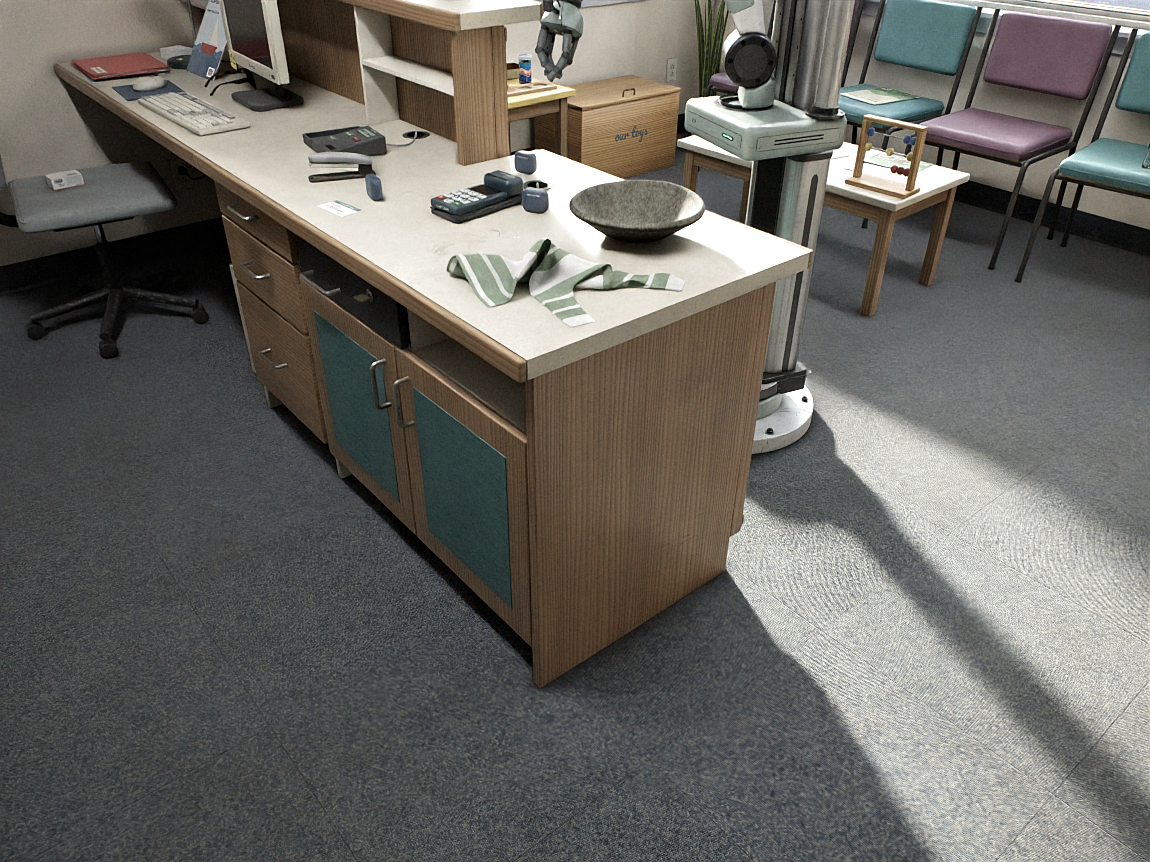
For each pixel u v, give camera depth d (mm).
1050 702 1723
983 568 2040
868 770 1594
